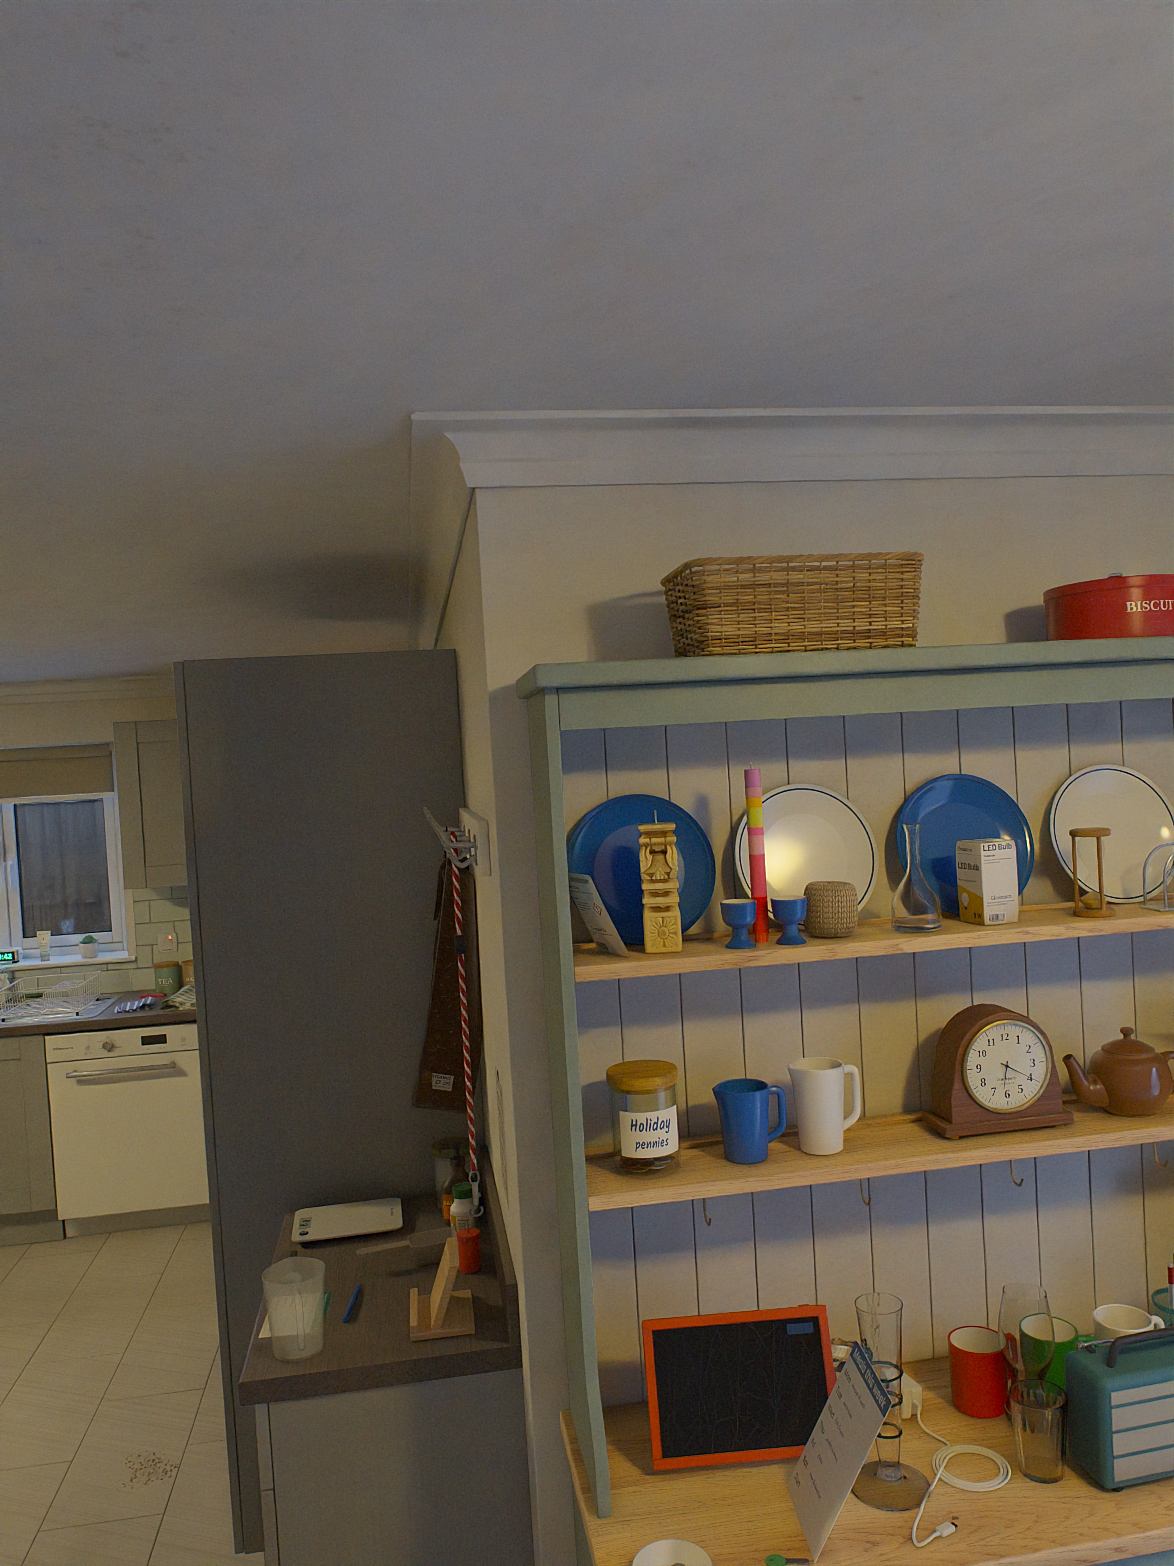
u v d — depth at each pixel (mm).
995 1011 1646
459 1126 2561
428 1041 2406
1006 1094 1636
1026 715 1789
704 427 1692
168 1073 4700
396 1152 2540
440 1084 2416
